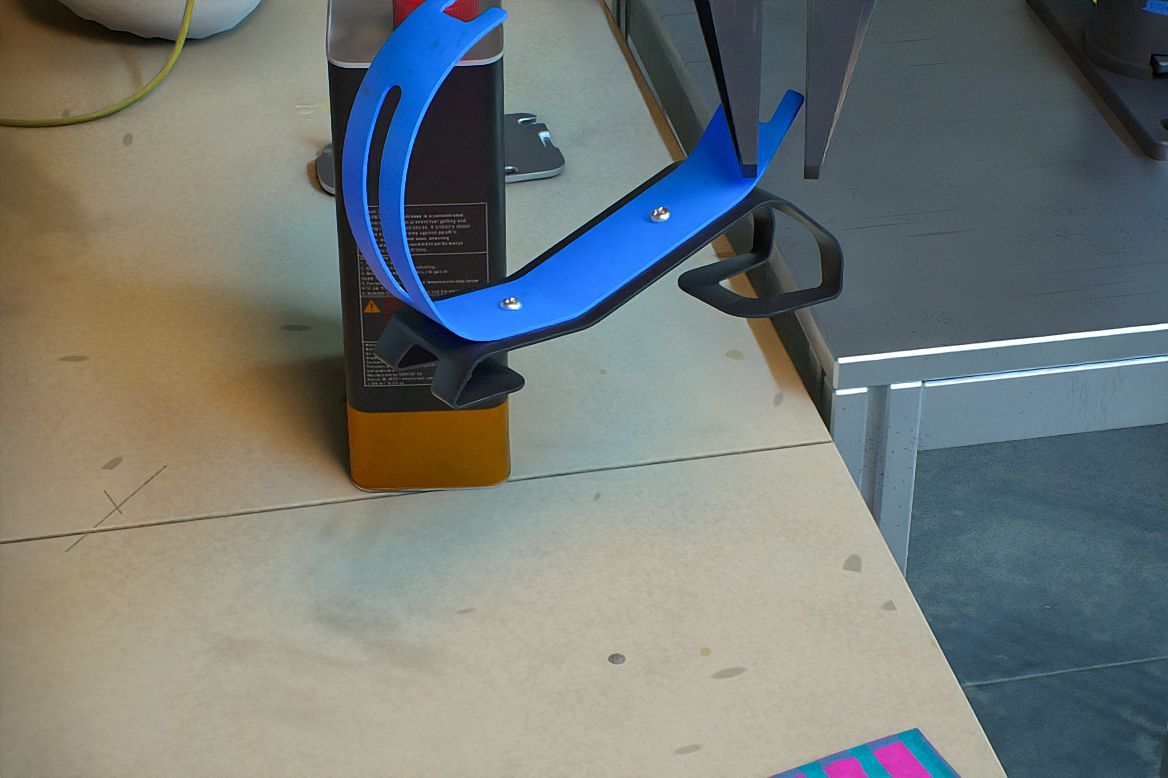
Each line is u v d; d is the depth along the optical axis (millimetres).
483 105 940
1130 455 2586
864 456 1111
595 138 1285
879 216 1172
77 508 1023
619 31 1388
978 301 1111
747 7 838
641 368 1110
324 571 990
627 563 994
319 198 1234
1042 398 1106
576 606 972
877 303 1109
